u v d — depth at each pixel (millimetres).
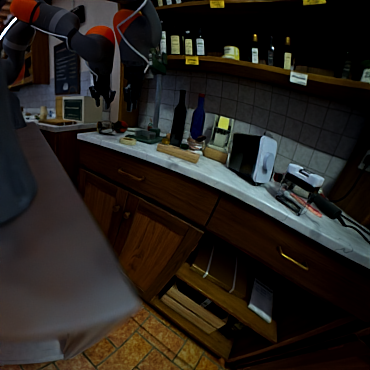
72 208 237
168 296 605
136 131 739
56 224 207
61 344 504
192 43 466
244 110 450
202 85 623
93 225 202
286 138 259
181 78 719
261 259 198
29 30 609
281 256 127
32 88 2330
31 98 2442
